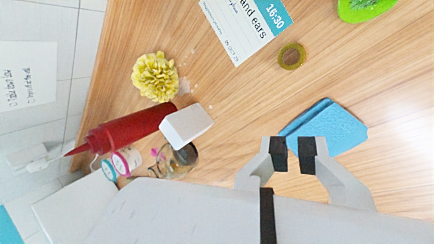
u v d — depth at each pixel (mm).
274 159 109
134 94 496
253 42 261
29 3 275
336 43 209
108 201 755
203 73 334
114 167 599
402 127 202
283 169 112
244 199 80
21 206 930
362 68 204
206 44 309
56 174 990
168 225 82
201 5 290
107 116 645
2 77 346
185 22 320
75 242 647
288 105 262
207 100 349
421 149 200
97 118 666
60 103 504
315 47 222
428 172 203
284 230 66
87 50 404
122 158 548
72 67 420
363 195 74
